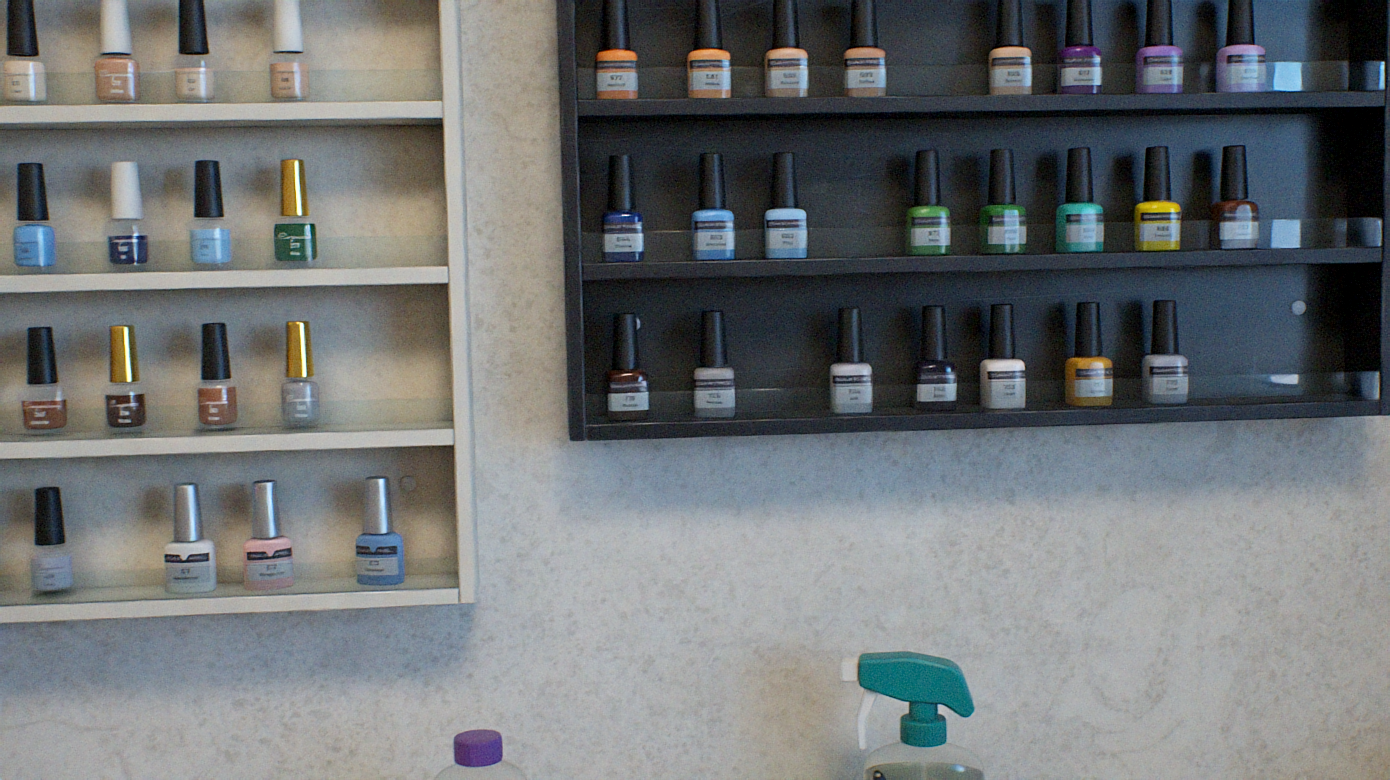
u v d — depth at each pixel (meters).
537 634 1.209
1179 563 1.255
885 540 1.230
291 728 1.197
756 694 1.230
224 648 1.187
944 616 1.240
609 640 1.215
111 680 1.181
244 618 1.187
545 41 1.172
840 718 1.238
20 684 1.174
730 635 1.224
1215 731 1.270
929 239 1.168
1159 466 1.247
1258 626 1.266
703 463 1.211
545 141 1.179
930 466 1.228
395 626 1.198
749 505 1.217
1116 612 1.253
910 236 1.175
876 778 1.088
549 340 1.191
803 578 1.226
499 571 1.202
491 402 1.191
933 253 1.169
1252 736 1.273
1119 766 1.265
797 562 1.225
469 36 1.167
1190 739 1.268
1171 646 1.260
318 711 1.198
